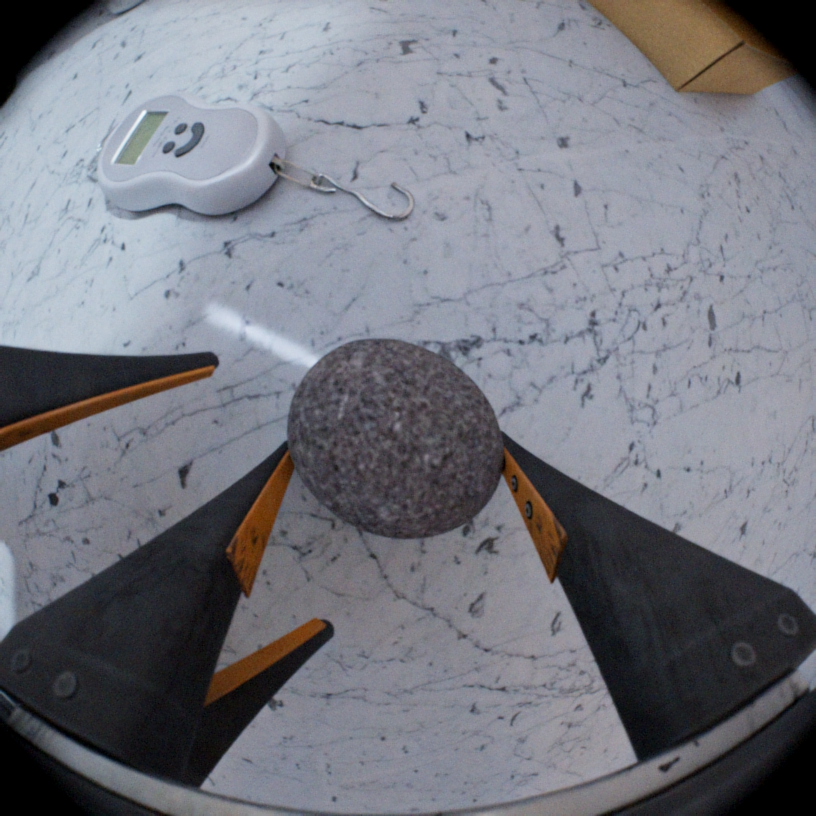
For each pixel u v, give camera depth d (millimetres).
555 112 118
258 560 74
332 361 95
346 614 127
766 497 134
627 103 118
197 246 116
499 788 139
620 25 110
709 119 120
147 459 120
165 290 117
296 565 125
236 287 118
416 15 111
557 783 142
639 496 129
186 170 93
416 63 114
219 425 121
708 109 119
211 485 122
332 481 92
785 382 131
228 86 111
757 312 127
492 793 140
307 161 116
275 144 99
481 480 95
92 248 113
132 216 113
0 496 117
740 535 134
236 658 127
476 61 115
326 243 118
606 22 113
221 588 57
